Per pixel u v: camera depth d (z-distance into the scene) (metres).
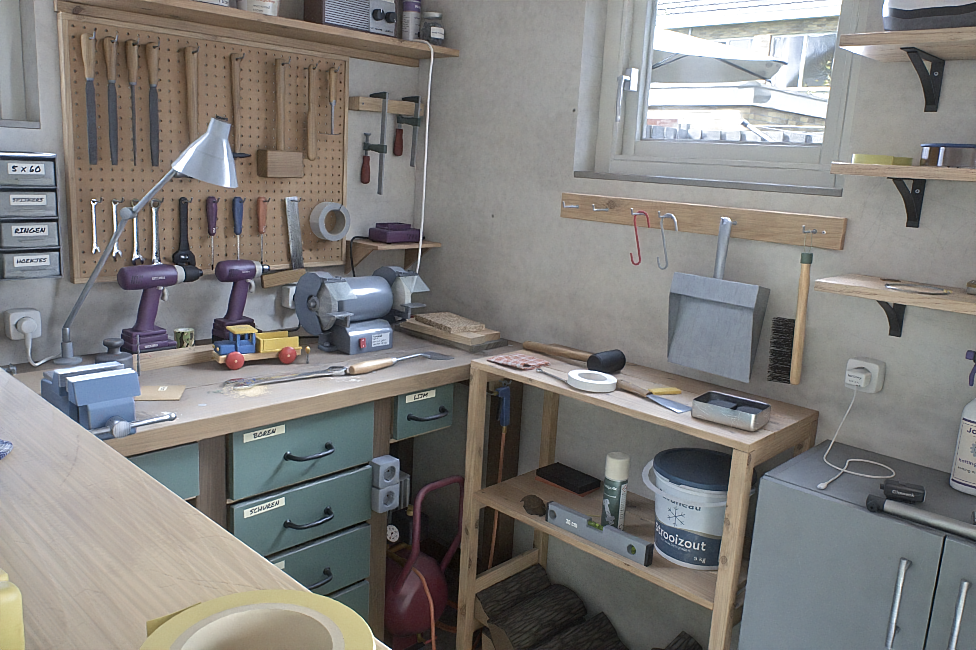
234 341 1.996
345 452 1.903
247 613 0.220
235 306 2.152
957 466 1.536
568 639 2.142
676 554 1.804
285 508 1.806
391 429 2.041
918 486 1.468
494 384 2.278
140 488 0.336
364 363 1.969
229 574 0.273
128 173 1.983
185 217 2.092
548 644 2.108
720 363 1.887
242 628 0.220
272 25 2.018
